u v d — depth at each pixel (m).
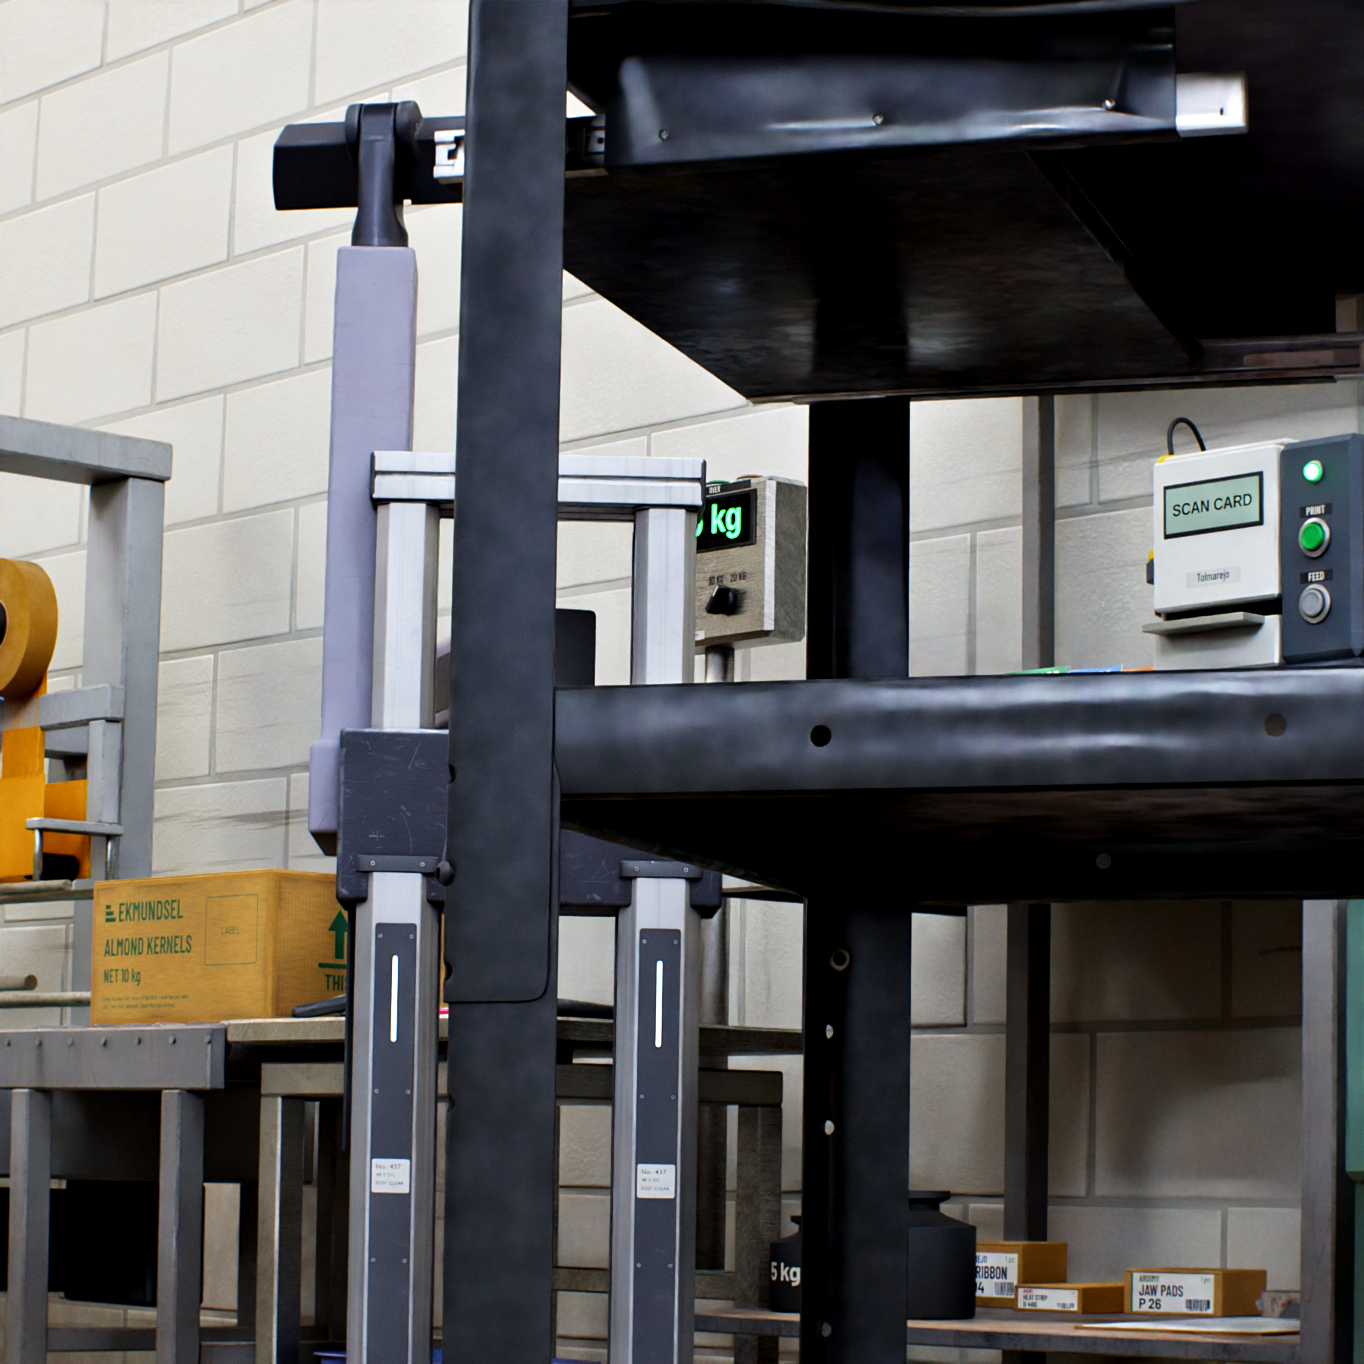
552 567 1.711
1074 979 4.415
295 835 5.612
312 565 5.649
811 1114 2.288
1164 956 4.314
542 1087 1.682
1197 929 4.281
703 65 1.776
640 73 1.786
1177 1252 4.251
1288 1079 4.158
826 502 2.365
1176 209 2.242
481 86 1.754
